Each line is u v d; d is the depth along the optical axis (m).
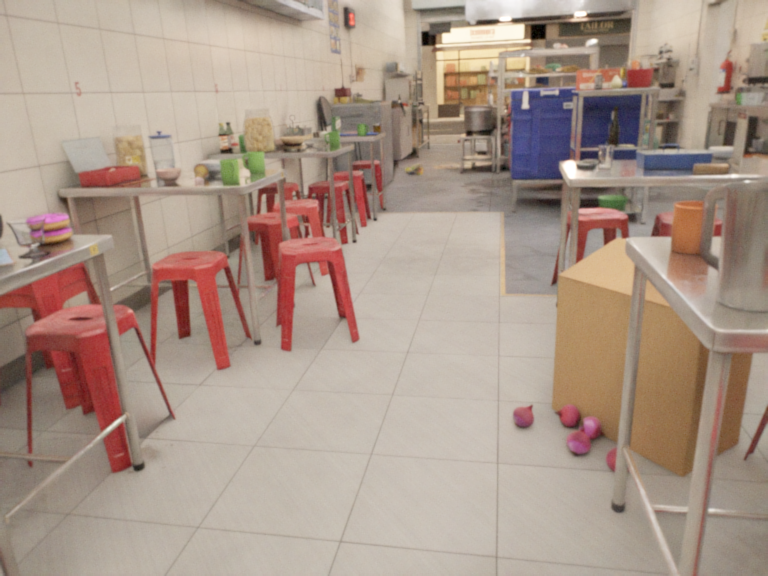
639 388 1.819
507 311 3.121
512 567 1.454
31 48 2.582
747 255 0.932
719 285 0.992
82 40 2.895
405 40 12.500
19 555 1.560
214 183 2.681
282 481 1.816
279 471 1.865
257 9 4.951
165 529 1.633
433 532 1.580
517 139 5.357
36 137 2.620
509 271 3.798
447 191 6.907
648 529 1.559
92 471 1.906
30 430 1.906
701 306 0.983
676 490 1.702
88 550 1.567
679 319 1.661
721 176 2.295
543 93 5.144
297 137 4.279
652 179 2.347
